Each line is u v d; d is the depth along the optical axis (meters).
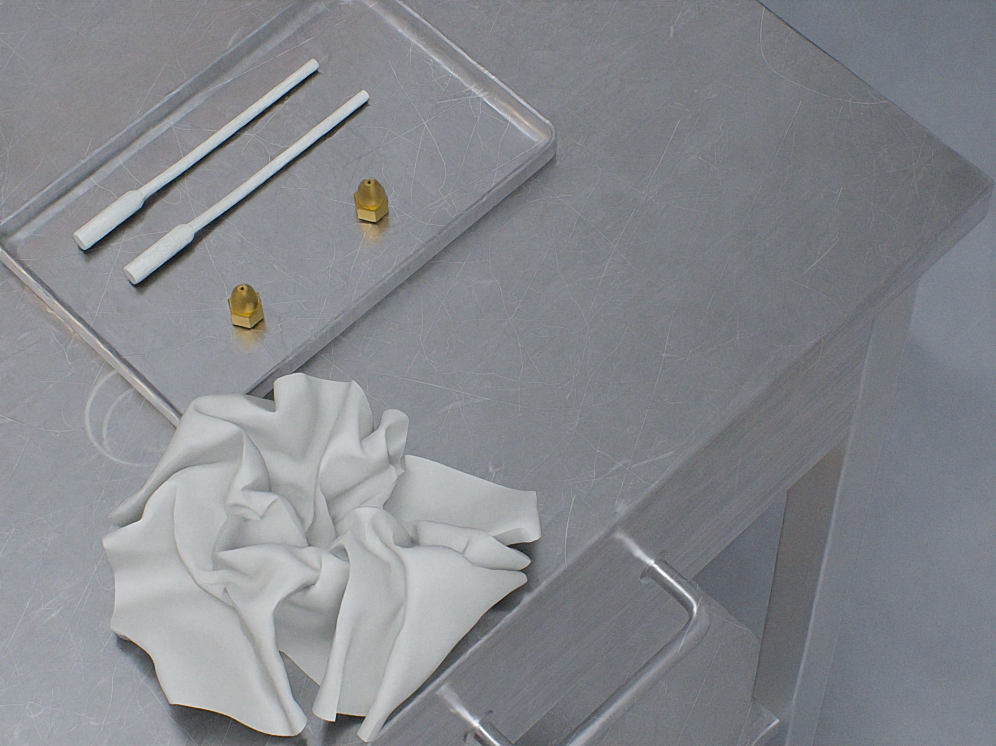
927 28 2.556
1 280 1.353
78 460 1.298
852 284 1.343
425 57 1.418
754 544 2.273
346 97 1.405
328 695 1.196
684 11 1.434
